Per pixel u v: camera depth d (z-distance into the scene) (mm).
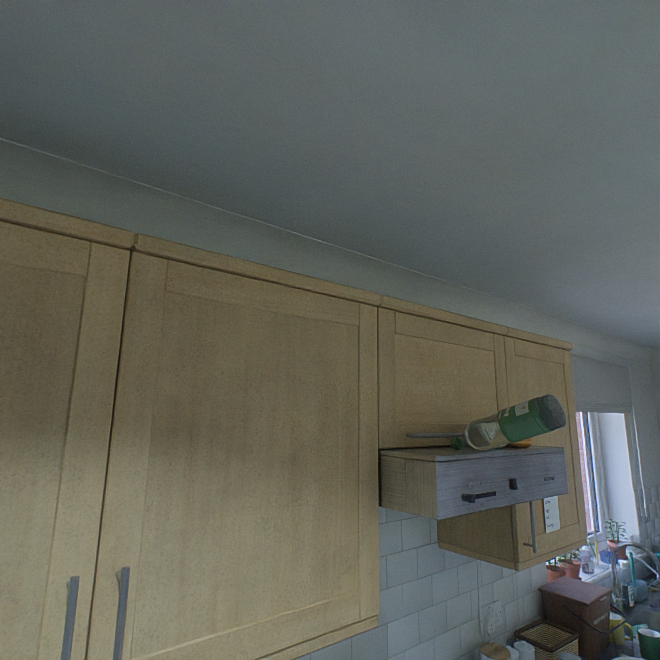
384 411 1076
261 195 1065
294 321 954
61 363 671
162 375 762
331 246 1364
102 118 796
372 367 1073
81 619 634
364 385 1047
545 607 1870
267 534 840
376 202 1092
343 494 966
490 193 1041
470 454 991
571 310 2138
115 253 739
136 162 933
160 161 928
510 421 958
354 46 634
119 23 602
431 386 1209
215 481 792
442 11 577
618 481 2840
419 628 1460
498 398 1399
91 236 710
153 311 764
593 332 2612
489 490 1015
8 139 860
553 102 740
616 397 2700
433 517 902
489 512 1434
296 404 925
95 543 659
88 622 640
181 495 752
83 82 710
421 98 735
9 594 593
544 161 909
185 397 781
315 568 894
